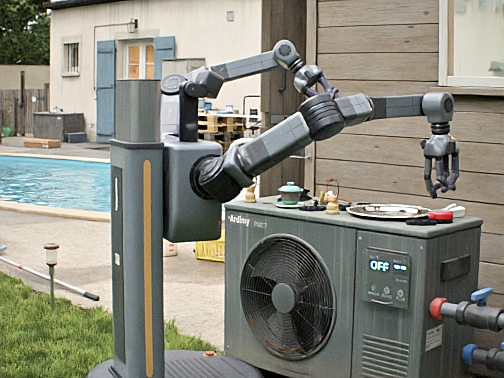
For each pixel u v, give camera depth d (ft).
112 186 8.578
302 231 10.320
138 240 8.181
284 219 10.506
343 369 10.038
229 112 46.966
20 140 60.483
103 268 18.074
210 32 49.887
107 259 19.029
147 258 8.236
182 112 8.576
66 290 16.024
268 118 13.161
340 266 9.957
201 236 8.456
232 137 49.311
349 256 9.854
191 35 51.031
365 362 9.802
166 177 8.362
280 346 10.932
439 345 9.561
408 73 11.555
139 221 8.162
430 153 8.255
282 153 7.667
